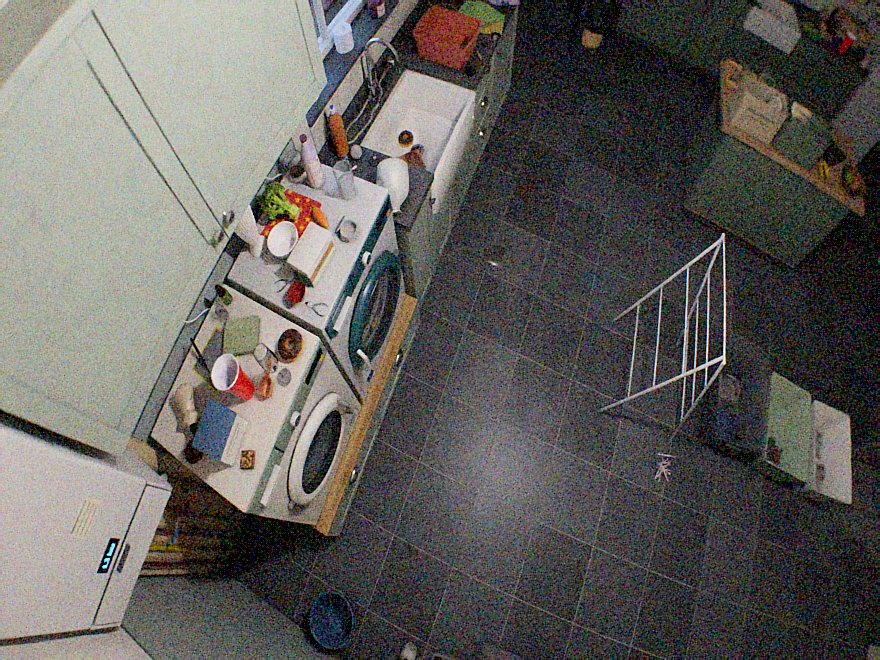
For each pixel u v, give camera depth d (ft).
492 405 8.616
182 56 2.654
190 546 5.692
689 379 8.842
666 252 10.043
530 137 11.293
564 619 7.131
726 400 8.482
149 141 2.599
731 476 8.040
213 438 4.053
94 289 2.479
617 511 7.846
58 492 2.423
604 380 8.828
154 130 2.612
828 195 7.647
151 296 3.063
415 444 8.307
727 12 10.685
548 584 7.367
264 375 4.764
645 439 8.365
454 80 7.838
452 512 7.847
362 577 7.366
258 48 3.415
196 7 2.607
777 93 7.311
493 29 8.425
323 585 7.280
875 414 8.459
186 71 2.741
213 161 3.352
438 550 7.587
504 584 7.372
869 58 8.965
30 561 2.203
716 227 10.243
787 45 10.251
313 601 7.162
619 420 8.514
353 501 7.874
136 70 2.294
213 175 3.406
